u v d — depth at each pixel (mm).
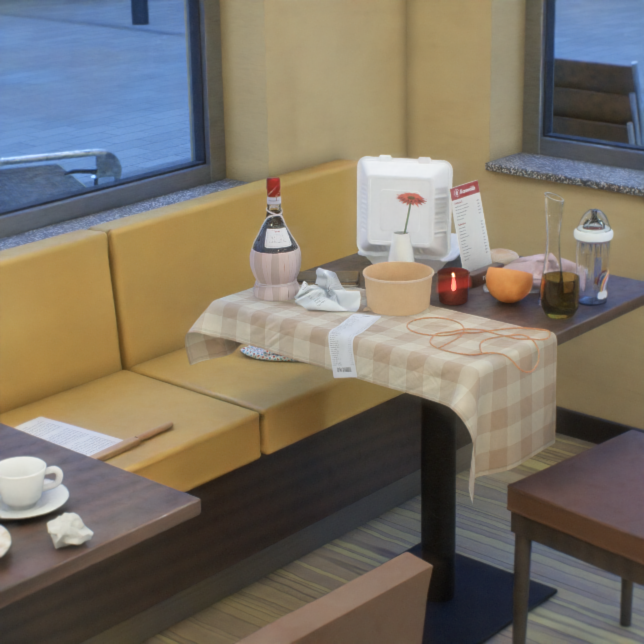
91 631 3356
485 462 3112
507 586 3728
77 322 3756
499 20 4456
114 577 3376
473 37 4485
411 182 3501
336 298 3371
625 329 4392
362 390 3852
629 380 4426
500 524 4067
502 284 3338
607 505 3095
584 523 3058
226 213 4082
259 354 3909
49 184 4964
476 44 4484
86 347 3784
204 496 3540
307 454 3787
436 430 3526
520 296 3355
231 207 4092
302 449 3769
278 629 1868
